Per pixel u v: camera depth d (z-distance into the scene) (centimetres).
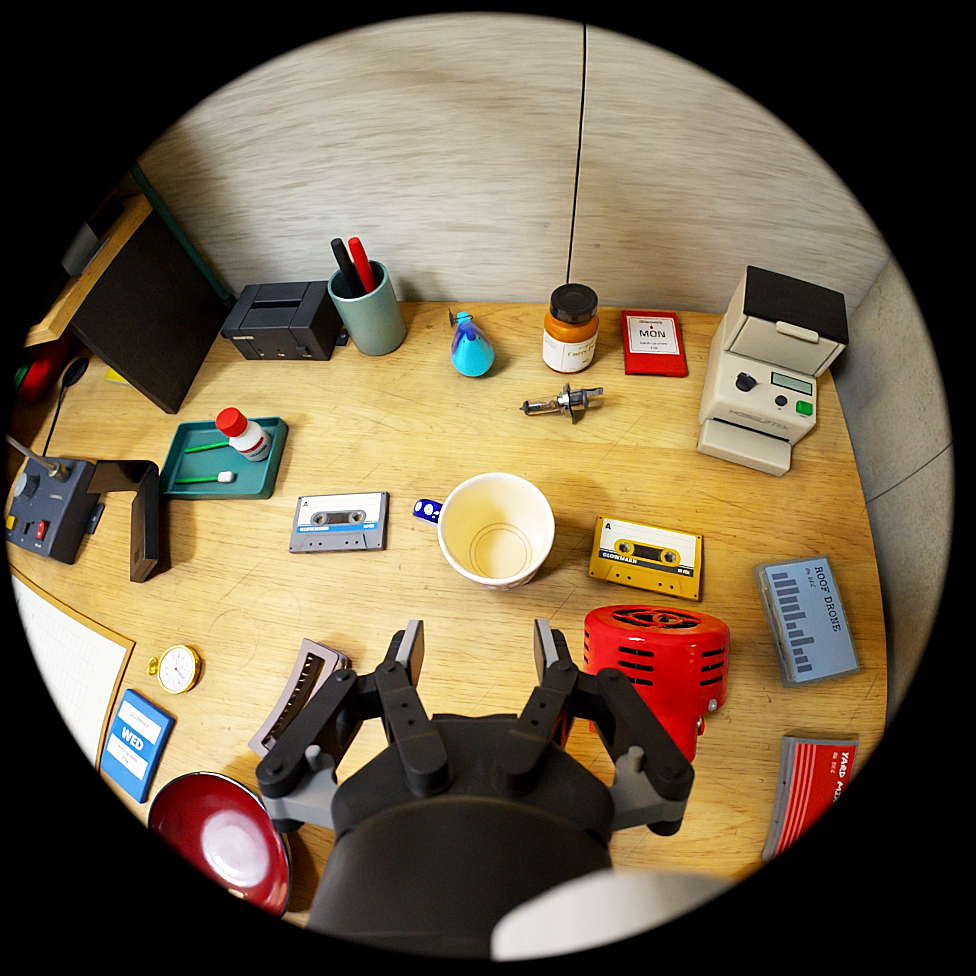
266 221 47.5
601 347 50.0
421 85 32.6
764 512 39.6
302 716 14.1
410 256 50.7
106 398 55.8
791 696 32.5
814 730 31.0
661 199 39.5
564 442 45.0
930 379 32.7
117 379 56.1
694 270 46.5
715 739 32.0
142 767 33.7
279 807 11.5
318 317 49.4
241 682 37.6
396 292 56.4
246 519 44.9
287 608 40.3
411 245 49.2
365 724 35.2
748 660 34.2
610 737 15.3
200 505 46.2
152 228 43.8
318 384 51.9
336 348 54.2
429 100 33.9
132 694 36.8
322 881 7.9
